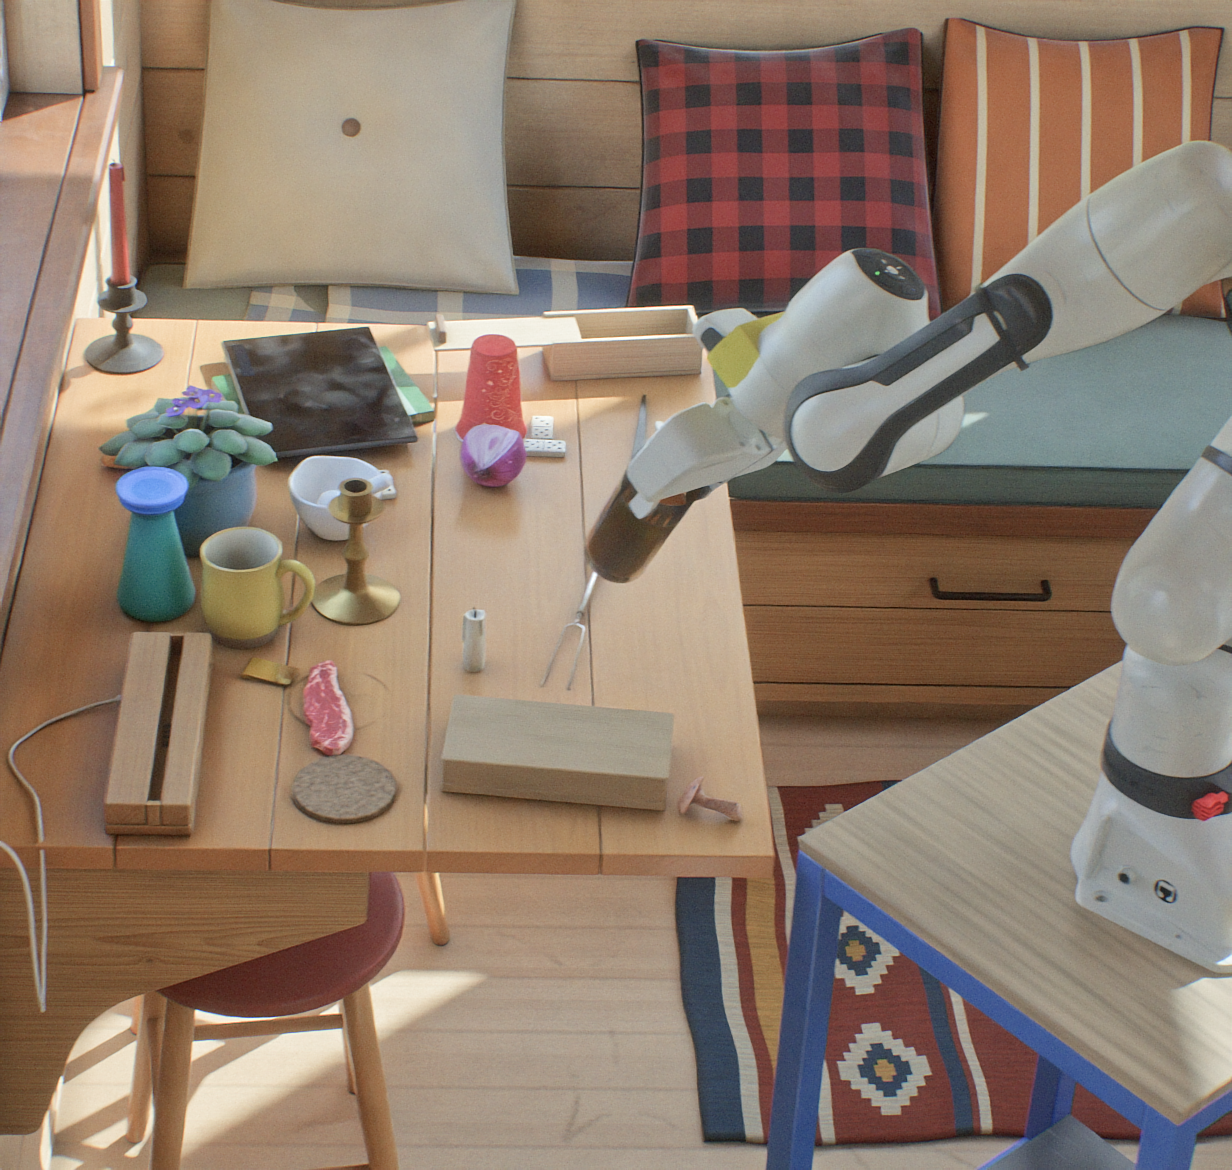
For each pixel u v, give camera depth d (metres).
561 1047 3.595
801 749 4.104
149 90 4.216
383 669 2.937
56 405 3.328
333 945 3.053
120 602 2.990
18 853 2.695
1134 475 3.876
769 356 2.542
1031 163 4.134
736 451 2.577
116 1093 3.497
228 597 2.914
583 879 3.855
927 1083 3.567
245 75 4.091
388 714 2.877
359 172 4.076
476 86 4.112
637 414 3.359
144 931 2.790
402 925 3.092
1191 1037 2.530
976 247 4.141
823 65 4.160
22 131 3.424
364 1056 3.091
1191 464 3.883
